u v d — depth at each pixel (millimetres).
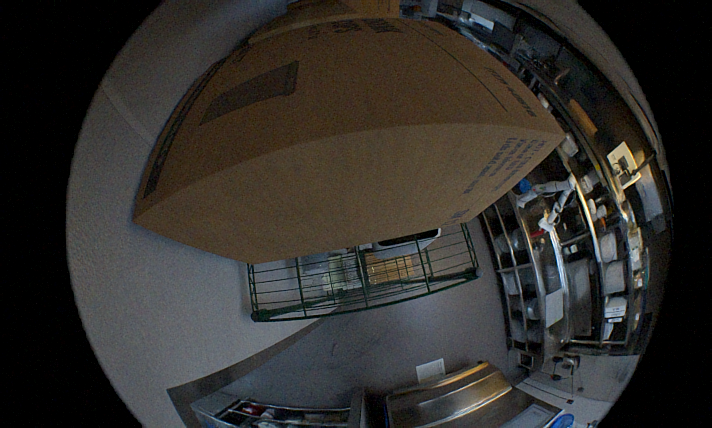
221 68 207
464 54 188
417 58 169
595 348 568
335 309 1684
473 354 1871
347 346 1968
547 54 824
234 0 217
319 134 123
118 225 98
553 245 1448
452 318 2053
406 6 5010
